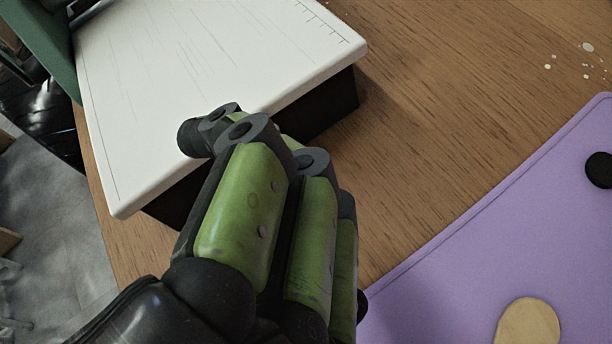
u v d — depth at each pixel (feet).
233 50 0.703
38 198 4.921
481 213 0.673
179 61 0.727
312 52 0.652
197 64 0.708
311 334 0.188
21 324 3.741
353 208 0.354
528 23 0.867
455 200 0.703
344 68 0.714
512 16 0.889
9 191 5.180
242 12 0.756
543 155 0.694
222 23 0.754
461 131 0.768
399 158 0.772
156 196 0.621
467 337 0.578
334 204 0.289
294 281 0.210
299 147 0.338
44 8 0.838
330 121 0.823
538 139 0.719
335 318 0.256
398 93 0.848
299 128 0.776
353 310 0.273
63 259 4.294
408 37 0.924
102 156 0.655
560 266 0.591
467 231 0.664
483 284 0.613
